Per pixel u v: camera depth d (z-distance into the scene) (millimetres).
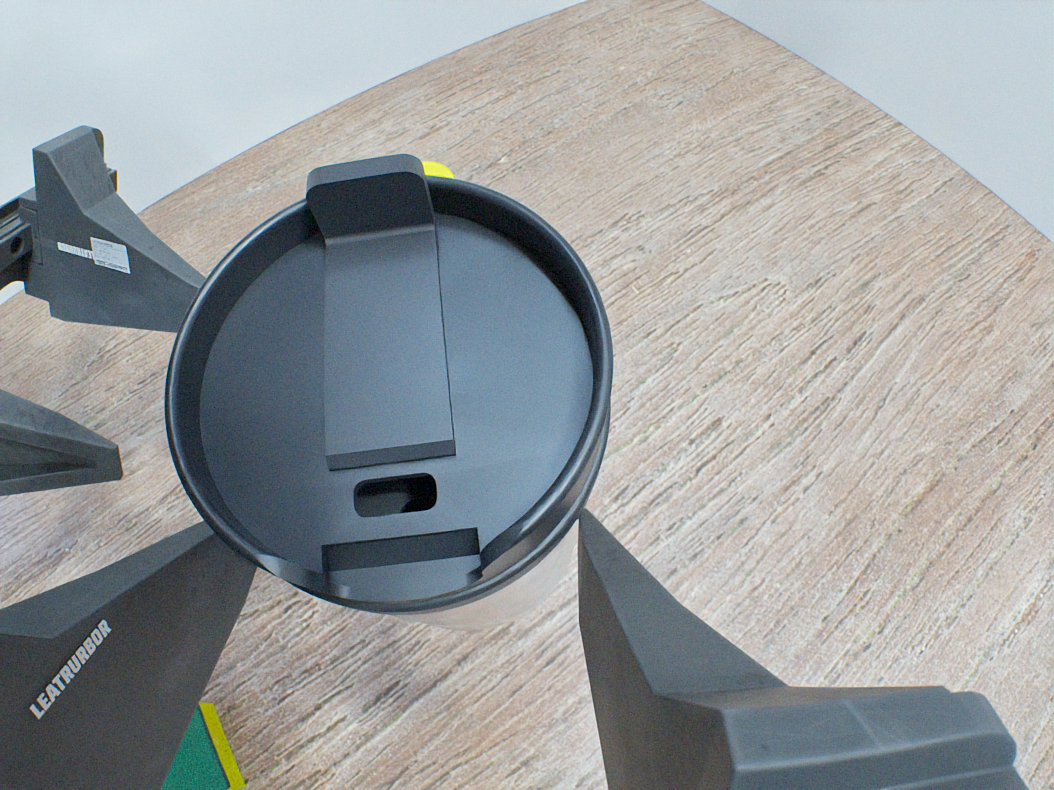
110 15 431
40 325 519
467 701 351
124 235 160
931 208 527
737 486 408
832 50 610
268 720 347
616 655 84
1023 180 498
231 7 495
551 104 618
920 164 558
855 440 418
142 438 451
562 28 697
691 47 666
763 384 444
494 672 359
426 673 360
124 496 426
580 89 629
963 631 345
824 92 618
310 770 332
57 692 68
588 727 340
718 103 609
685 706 56
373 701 352
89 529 414
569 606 376
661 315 479
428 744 339
